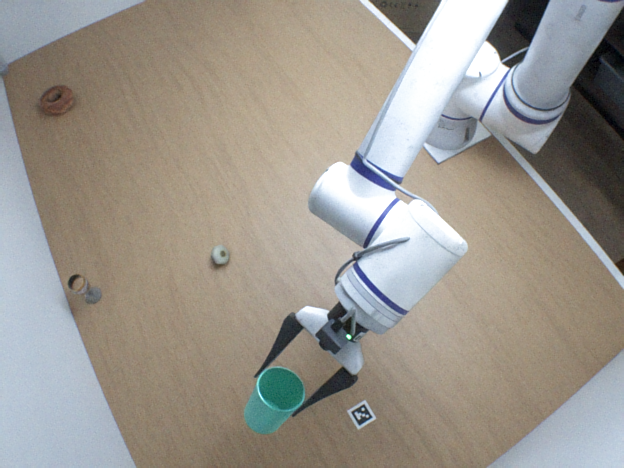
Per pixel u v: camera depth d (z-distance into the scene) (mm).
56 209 1199
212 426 972
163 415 979
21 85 1406
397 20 2711
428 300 1106
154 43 1481
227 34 1499
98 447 806
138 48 1471
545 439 850
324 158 1279
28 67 1444
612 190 2313
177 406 988
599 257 1165
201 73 1417
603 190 2311
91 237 1164
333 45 1479
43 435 636
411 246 554
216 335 1061
